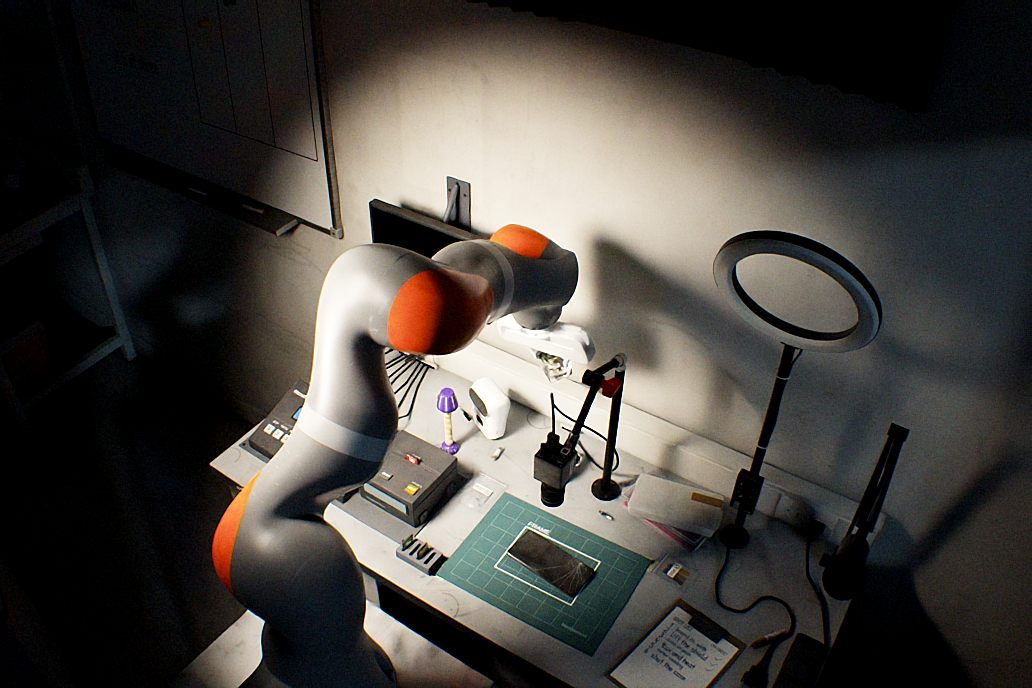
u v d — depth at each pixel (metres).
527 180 1.692
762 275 1.498
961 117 1.153
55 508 2.586
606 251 1.673
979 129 1.146
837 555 1.000
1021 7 1.025
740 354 1.616
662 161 1.495
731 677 1.399
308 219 2.134
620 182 1.569
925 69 1.124
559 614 1.504
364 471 1.130
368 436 1.118
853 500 1.636
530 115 1.604
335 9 1.737
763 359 1.591
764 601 1.527
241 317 2.626
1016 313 1.250
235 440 2.879
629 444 1.817
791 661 1.384
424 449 1.725
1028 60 1.055
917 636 1.719
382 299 1.104
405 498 1.619
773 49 1.256
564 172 1.630
